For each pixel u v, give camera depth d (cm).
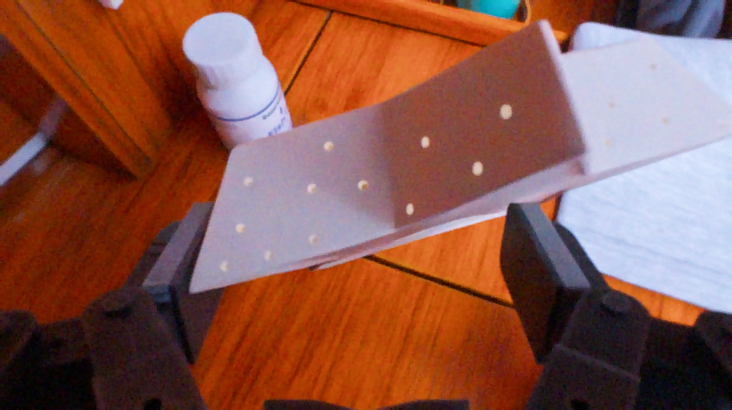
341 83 39.2
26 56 24.9
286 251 10.1
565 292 9.6
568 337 8.2
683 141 10.8
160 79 34.7
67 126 31.5
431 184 8.8
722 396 8.3
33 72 26.1
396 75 39.3
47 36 25.7
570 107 6.3
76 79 28.2
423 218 9.1
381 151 10.0
